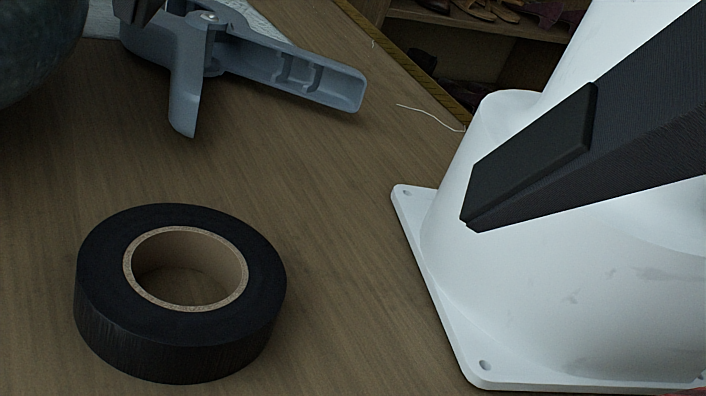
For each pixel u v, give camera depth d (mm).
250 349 202
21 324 193
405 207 312
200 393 194
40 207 238
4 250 215
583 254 218
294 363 216
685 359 254
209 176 291
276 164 318
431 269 272
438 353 243
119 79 338
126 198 259
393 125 403
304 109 381
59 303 204
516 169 106
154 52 346
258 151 323
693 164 83
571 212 214
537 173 99
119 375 190
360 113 402
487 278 244
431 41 1905
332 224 291
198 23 347
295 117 368
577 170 92
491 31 1580
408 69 497
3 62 205
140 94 332
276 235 271
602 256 216
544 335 239
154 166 283
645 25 205
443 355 243
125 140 293
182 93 281
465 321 254
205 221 233
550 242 223
